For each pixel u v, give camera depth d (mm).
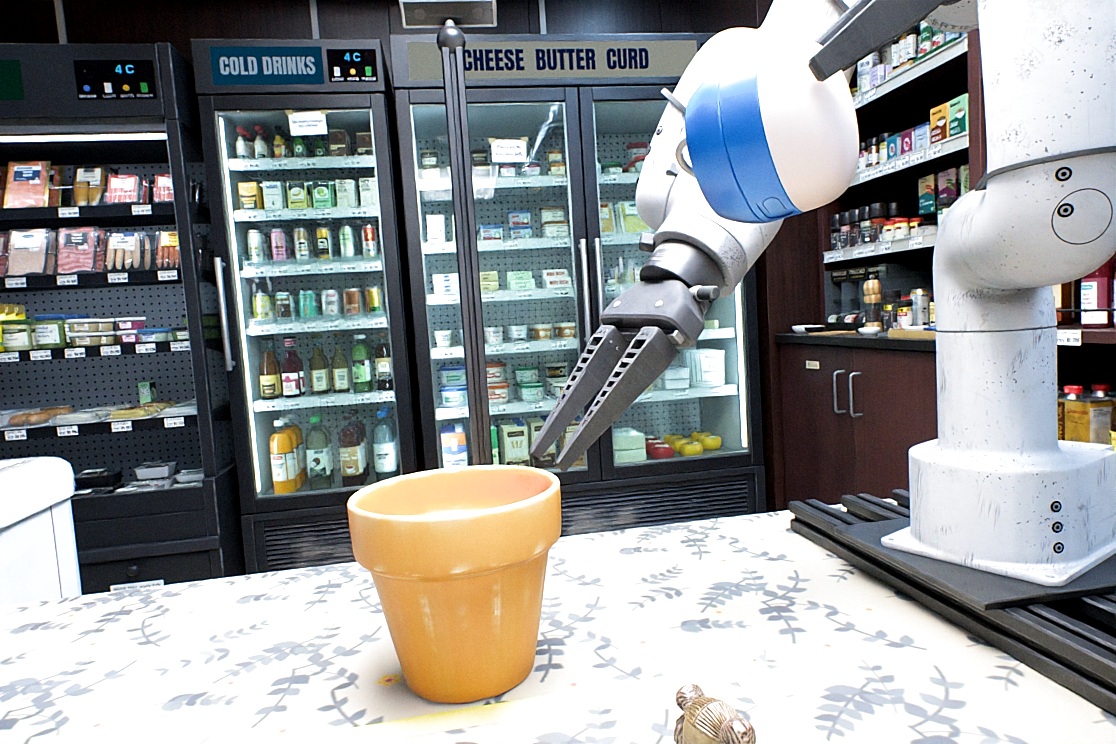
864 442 2238
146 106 2304
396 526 423
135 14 2961
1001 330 526
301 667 521
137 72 2290
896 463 2084
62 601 689
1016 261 455
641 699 449
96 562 2338
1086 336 1452
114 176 2587
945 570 531
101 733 452
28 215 2479
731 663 486
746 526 781
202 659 545
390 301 2565
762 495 2803
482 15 682
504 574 441
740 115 272
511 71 2535
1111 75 415
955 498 537
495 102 2539
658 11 3297
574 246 2617
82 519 2345
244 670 522
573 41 2561
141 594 693
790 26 536
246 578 718
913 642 500
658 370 518
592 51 2574
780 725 412
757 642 514
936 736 394
